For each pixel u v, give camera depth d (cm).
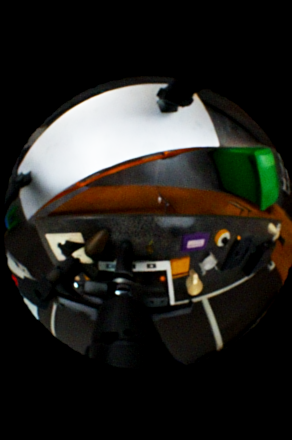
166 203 40.7
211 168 112.1
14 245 57.1
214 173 115.2
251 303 36.1
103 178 108.0
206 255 47.0
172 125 23.3
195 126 23.3
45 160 21.4
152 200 58.4
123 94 15.1
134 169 107.8
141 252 41.5
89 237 36.4
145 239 38.9
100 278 32.4
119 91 13.7
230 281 59.6
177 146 26.7
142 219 35.4
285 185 98.8
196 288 50.6
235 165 68.1
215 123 80.8
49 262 65.5
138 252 41.4
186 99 9.8
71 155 23.8
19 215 99.8
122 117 20.8
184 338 31.0
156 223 36.5
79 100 35.3
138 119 21.7
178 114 21.2
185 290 59.1
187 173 114.2
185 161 107.6
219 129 85.0
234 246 45.4
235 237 44.7
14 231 82.6
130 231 36.9
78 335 23.8
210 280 60.2
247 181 63.6
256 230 45.9
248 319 24.4
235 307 40.3
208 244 43.8
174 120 22.4
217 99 33.8
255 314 23.6
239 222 40.7
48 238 34.5
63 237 35.1
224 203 68.3
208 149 100.6
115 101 16.7
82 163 25.9
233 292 51.9
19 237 76.8
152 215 36.1
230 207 60.6
